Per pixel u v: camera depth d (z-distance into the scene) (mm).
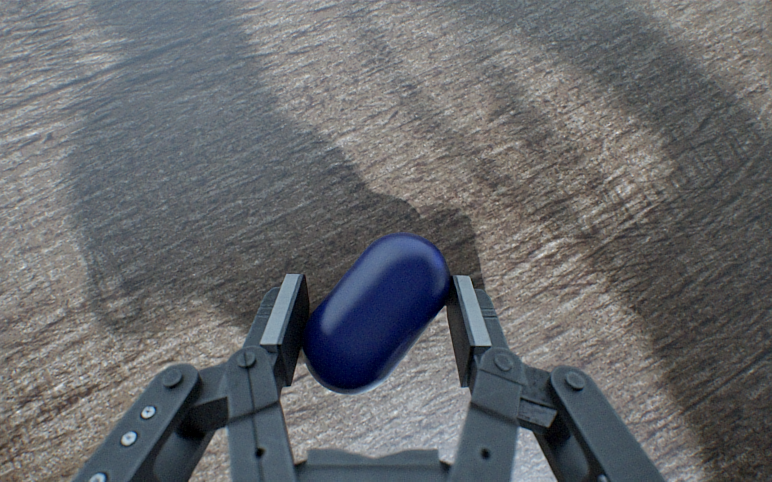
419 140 164
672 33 174
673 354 151
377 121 165
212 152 162
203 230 157
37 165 161
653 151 164
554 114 167
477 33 173
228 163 162
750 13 176
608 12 175
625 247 158
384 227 158
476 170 162
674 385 149
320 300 153
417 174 162
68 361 148
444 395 148
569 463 97
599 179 162
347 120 165
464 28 173
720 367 150
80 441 144
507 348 112
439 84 168
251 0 174
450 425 146
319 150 163
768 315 154
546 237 158
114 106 165
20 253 155
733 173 163
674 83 170
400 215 159
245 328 151
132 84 167
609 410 90
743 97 169
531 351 151
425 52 171
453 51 171
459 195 160
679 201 161
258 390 93
